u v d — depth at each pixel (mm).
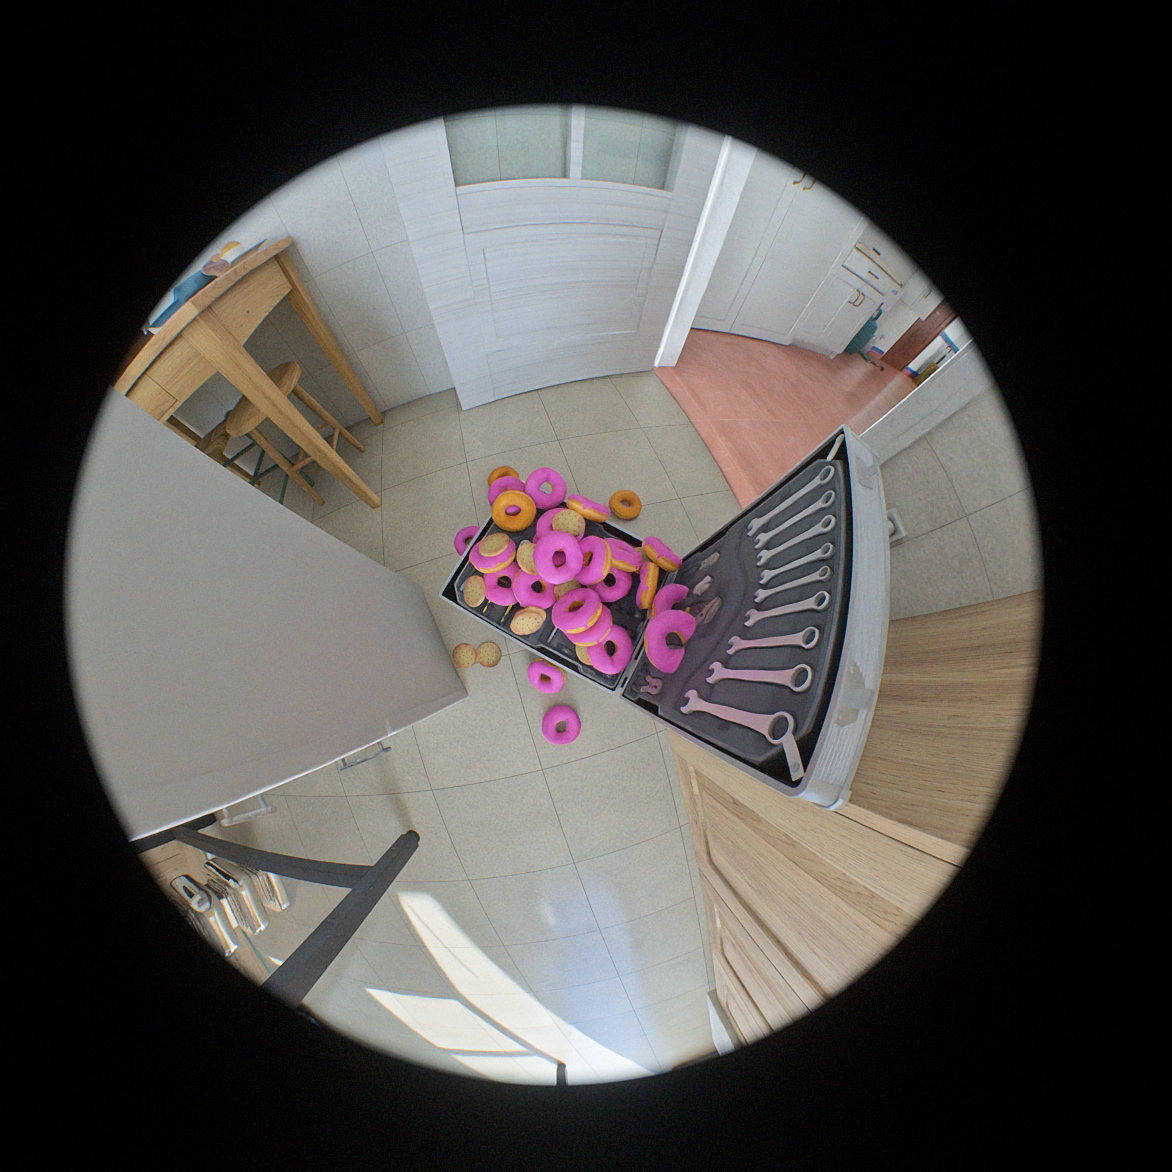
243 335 217
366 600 422
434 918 505
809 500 217
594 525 643
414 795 614
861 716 108
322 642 271
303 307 367
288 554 262
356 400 814
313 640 256
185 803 56
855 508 142
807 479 230
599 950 481
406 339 670
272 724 155
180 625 101
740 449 890
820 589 170
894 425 257
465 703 680
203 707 100
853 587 128
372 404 810
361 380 744
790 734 134
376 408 845
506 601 563
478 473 836
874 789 107
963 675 114
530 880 559
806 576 190
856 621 119
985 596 156
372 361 694
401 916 496
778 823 198
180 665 92
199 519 135
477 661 706
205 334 139
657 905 528
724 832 322
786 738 135
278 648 199
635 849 584
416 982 400
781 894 172
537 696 688
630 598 608
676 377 981
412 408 919
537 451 858
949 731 88
